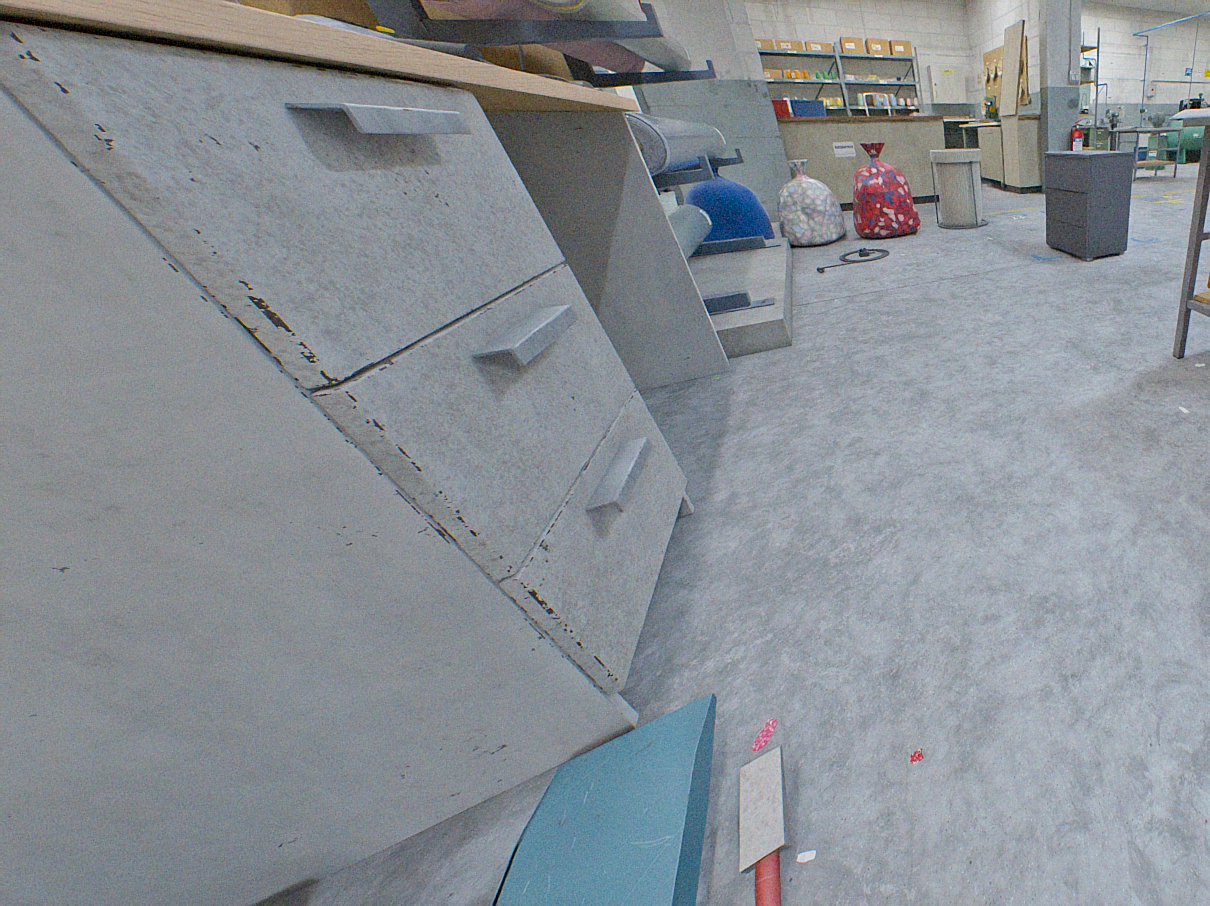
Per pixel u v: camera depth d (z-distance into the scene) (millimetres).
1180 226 3492
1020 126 5138
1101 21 7804
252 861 440
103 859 384
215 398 314
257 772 413
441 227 473
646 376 1390
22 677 322
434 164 485
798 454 1099
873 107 6531
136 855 394
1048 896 455
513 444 492
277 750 413
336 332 349
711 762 532
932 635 695
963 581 777
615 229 1215
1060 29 4688
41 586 310
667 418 1256
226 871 432
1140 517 895
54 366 278
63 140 252
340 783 450
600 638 547
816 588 772
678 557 836
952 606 736
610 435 680
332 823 461
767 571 805
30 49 240
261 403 325
